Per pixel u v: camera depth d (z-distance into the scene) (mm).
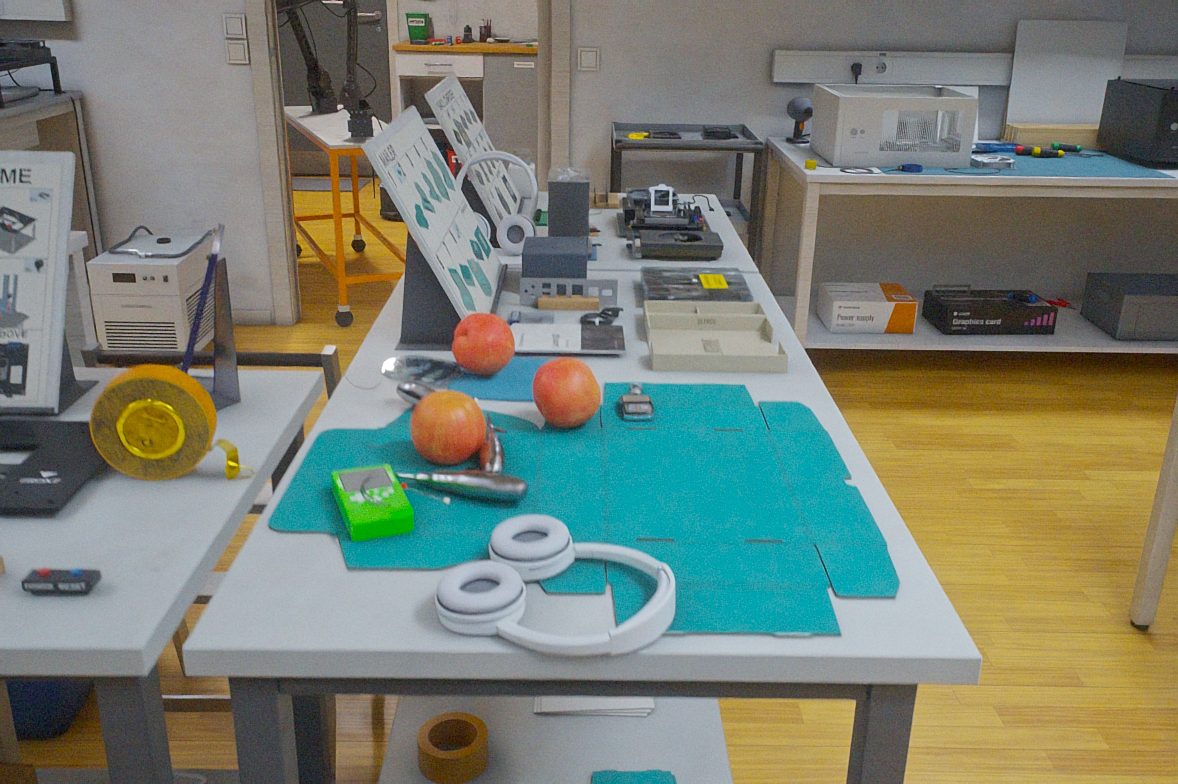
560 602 960
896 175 3423
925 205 4273
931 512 2992
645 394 1425
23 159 1357
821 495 1159
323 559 1023
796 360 1569
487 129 6895
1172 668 2342
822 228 4303
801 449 1270
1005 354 4247
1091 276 4095
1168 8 4022
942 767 2035
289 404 1379
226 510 1110
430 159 1811
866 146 3520
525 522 1027
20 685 2011
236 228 4287
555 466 1214
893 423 3577
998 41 4058
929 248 4335
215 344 1330
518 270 2006
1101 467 3288
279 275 4343
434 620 931
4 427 1264
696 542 1060
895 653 898
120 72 4076
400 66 6756
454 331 1598
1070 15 4028
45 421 1282
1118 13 4027
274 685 932
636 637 886
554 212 2047
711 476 1198
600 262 2071
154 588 971
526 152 2596
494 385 1450
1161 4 4017
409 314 1588
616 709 1844
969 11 4019
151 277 3745
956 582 2651
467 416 1189
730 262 2088
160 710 995
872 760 964
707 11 4012
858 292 4004
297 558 1024
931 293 4081
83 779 1680
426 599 961
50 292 1337
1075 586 2646
